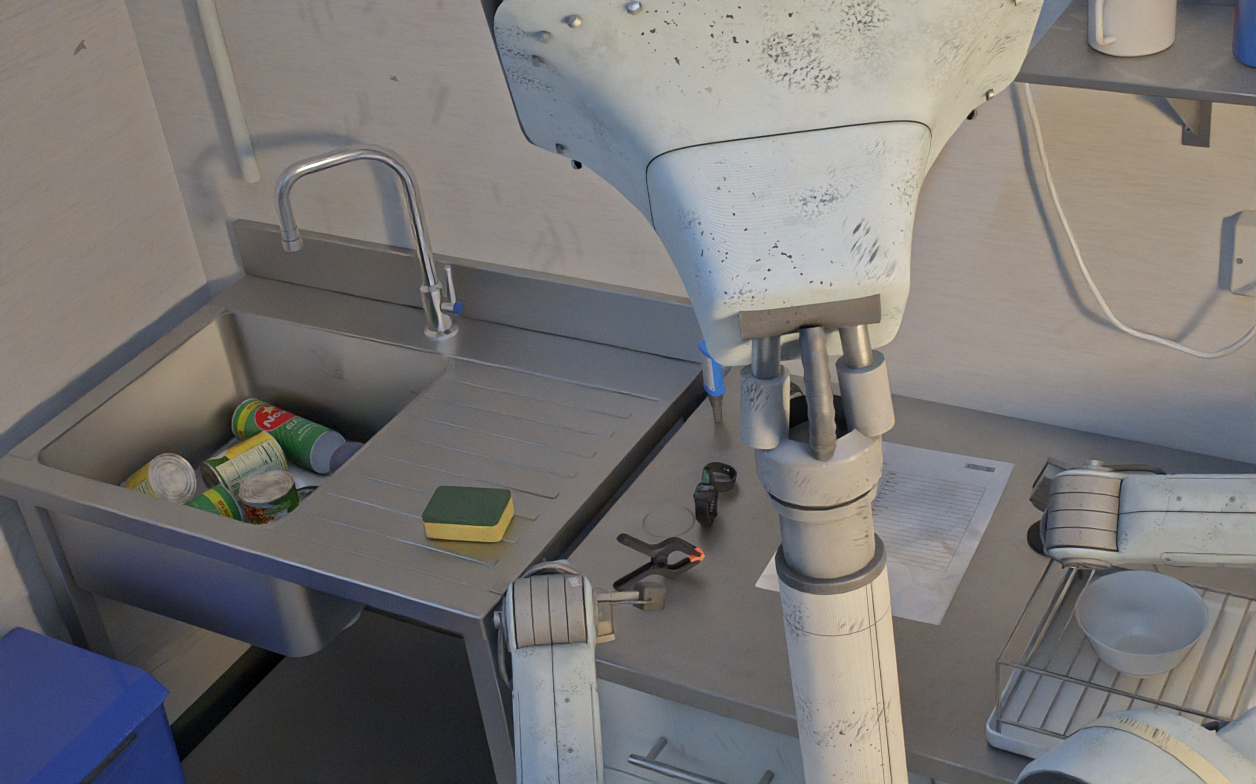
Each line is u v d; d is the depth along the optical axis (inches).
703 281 29.15
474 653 78.87
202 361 101.17
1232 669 67.42
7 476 89.81
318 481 99.93
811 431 29.48
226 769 106.17
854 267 28.70
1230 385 76.80
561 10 27.72
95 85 98.20
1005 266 79.31
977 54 29.46
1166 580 67.15
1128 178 73.92
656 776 75.67
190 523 84.34
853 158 28.76
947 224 79.66
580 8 27.68
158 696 89.73
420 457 86.90
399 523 82.47
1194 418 78.62
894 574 74.78
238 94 97.04
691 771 74.25
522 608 60.05
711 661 71.63
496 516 79.88
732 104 28.63
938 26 28.18
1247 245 71.29
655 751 73.29
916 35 28.21
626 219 89.09
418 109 92.17
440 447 87.43
